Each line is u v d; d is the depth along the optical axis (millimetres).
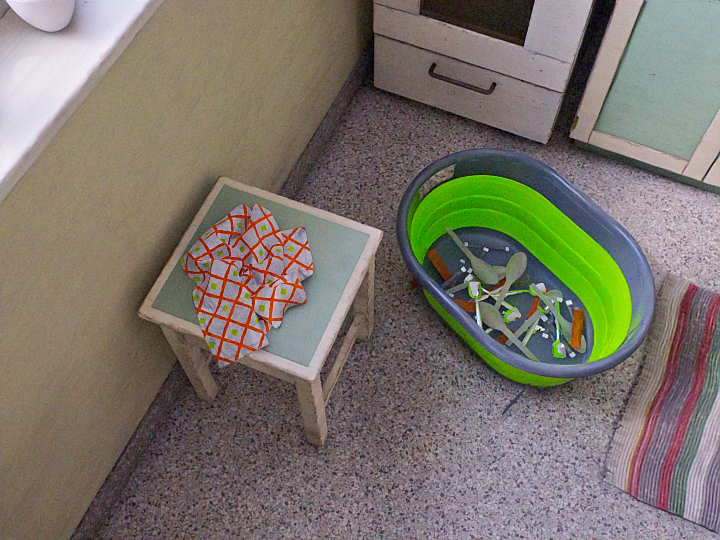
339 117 2118
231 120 1505
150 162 1275
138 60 1136
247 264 1378
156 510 1630
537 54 1773
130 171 1227
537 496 1641
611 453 1685
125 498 1643
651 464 1667
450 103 2043
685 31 1607
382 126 2128
